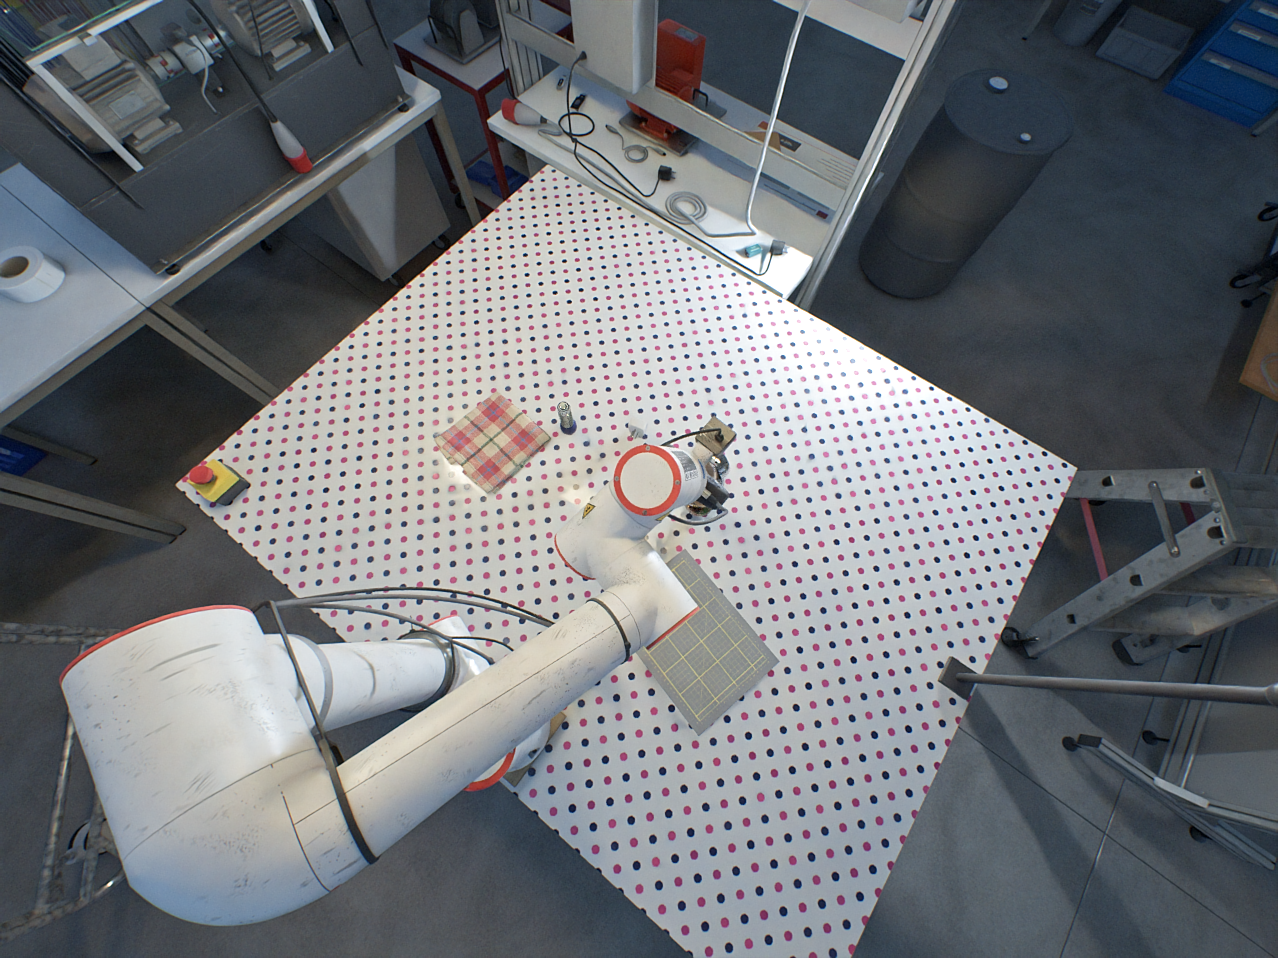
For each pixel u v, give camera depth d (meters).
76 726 0.329
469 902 1.506
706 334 1.213
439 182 2.545
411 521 1.035
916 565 1.023
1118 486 1.437
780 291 1.399
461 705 0.409
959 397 2.159
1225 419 2.147
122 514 1.653
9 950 1.445
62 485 1.942
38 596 1.794
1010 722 1.710
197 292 2.276
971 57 2.990
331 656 0.484
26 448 1.910
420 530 1.029
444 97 2.773
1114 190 2.620
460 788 0.396
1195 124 2.817
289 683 0.400
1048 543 1.937
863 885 0.831
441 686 0.686
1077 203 2.582
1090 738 1.576
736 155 1.349
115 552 1.854
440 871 1.532
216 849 0.302
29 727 1.647
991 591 1.007
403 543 1.018
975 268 2.415
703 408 1.142
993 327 2.294
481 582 0.994
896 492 1.079
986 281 2.388
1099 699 1.742
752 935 0.805
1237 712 1.505
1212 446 2.100
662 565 0.553
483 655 0.734
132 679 0.329
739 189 1.535
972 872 1.557
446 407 1.130
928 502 1.072
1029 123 1.698
